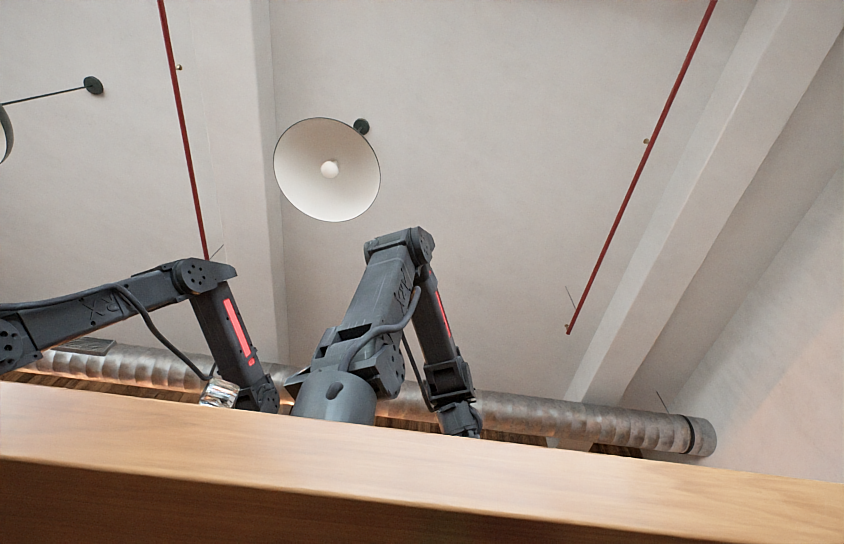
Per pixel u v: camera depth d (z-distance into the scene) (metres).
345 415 0.276
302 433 0.218
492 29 2.260
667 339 3.421
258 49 2.179
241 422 0.218
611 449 4.167
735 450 3.065
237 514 0.205
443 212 2.871
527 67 2.356
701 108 2.438
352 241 3.027
